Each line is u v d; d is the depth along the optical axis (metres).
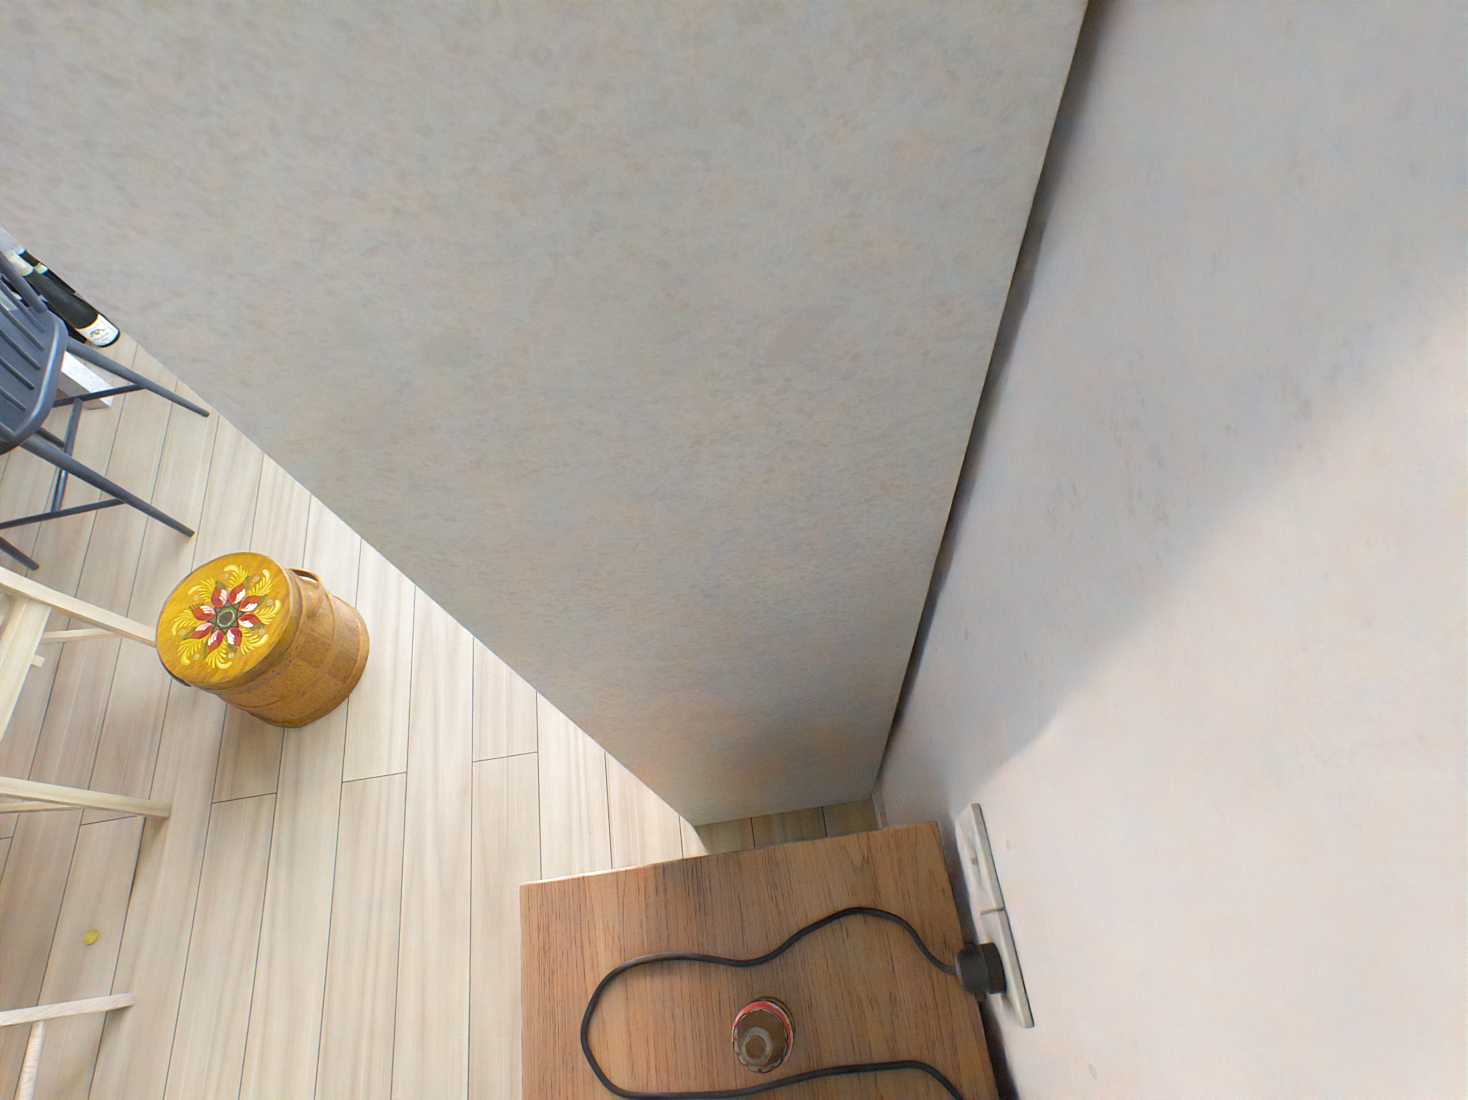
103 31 0.231
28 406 1.737
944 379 0.429
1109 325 0.315
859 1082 0.751
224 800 1.796
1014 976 0.635
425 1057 1.548
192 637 1.650
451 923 1.644
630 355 0.380
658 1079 0.767
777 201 0.313
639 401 0.411
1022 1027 0.666
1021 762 0.542
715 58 0.260
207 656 1.628
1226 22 0.220
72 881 1.754
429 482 0.449
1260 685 0.253
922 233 0.337
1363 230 0.185
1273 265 0.216
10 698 1.515
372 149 0.271
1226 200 0.231
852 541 0.587
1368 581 0.200
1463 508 0.171
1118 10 0.273
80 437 2.274
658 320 0.362
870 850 0.834
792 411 0.436
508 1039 1.547
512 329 0.354
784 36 0.256
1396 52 0.170
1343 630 0.212
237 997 1.625
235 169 0.271
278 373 0.359
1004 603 0.523
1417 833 0.198
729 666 0.798
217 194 0.279
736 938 0.811
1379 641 0.200
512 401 0.398
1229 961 0.301
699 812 1.536
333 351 0.351
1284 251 0.211
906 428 0.465
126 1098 1.570
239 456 2.194
